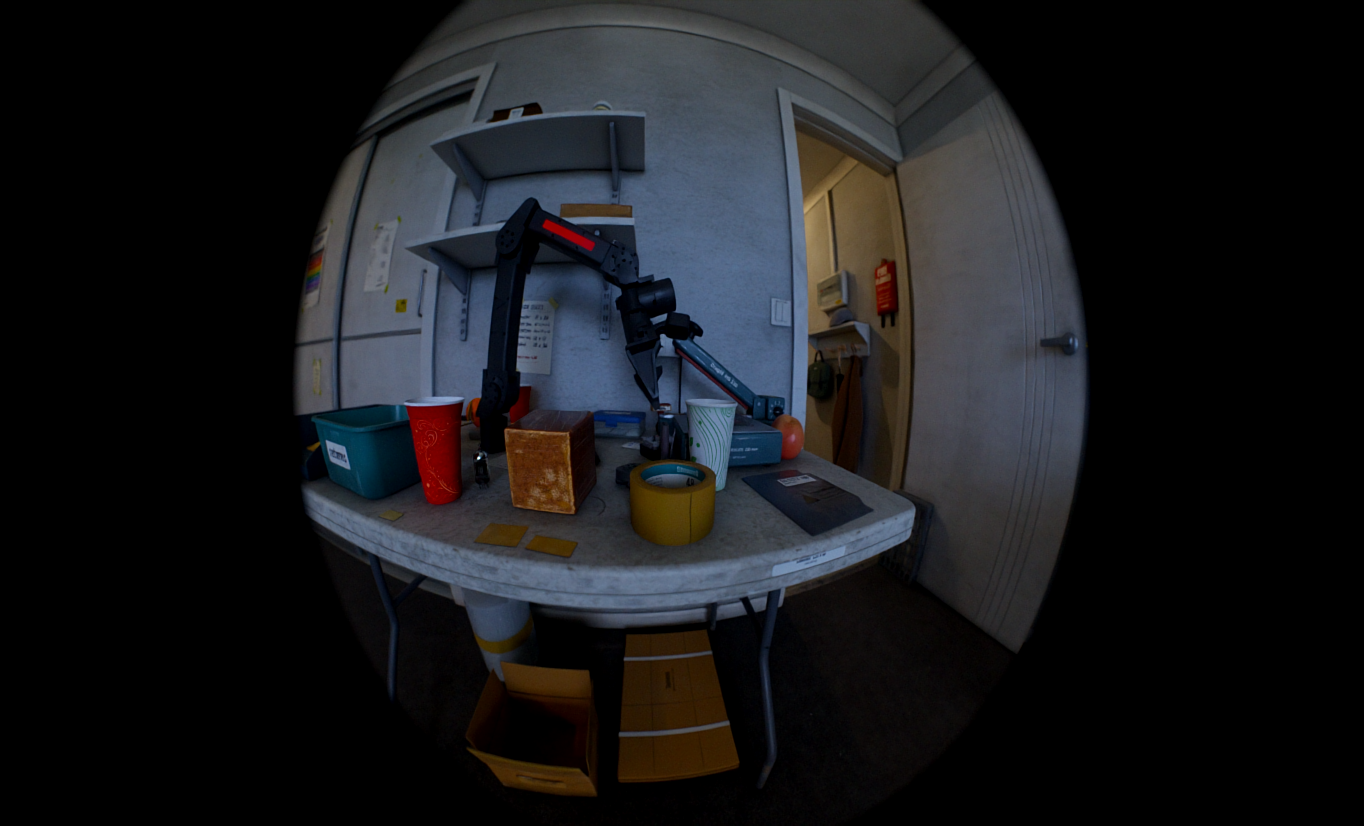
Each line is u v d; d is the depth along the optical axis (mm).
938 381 893
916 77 664
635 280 449
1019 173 359
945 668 436
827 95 888
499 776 216
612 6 613
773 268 868
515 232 385
